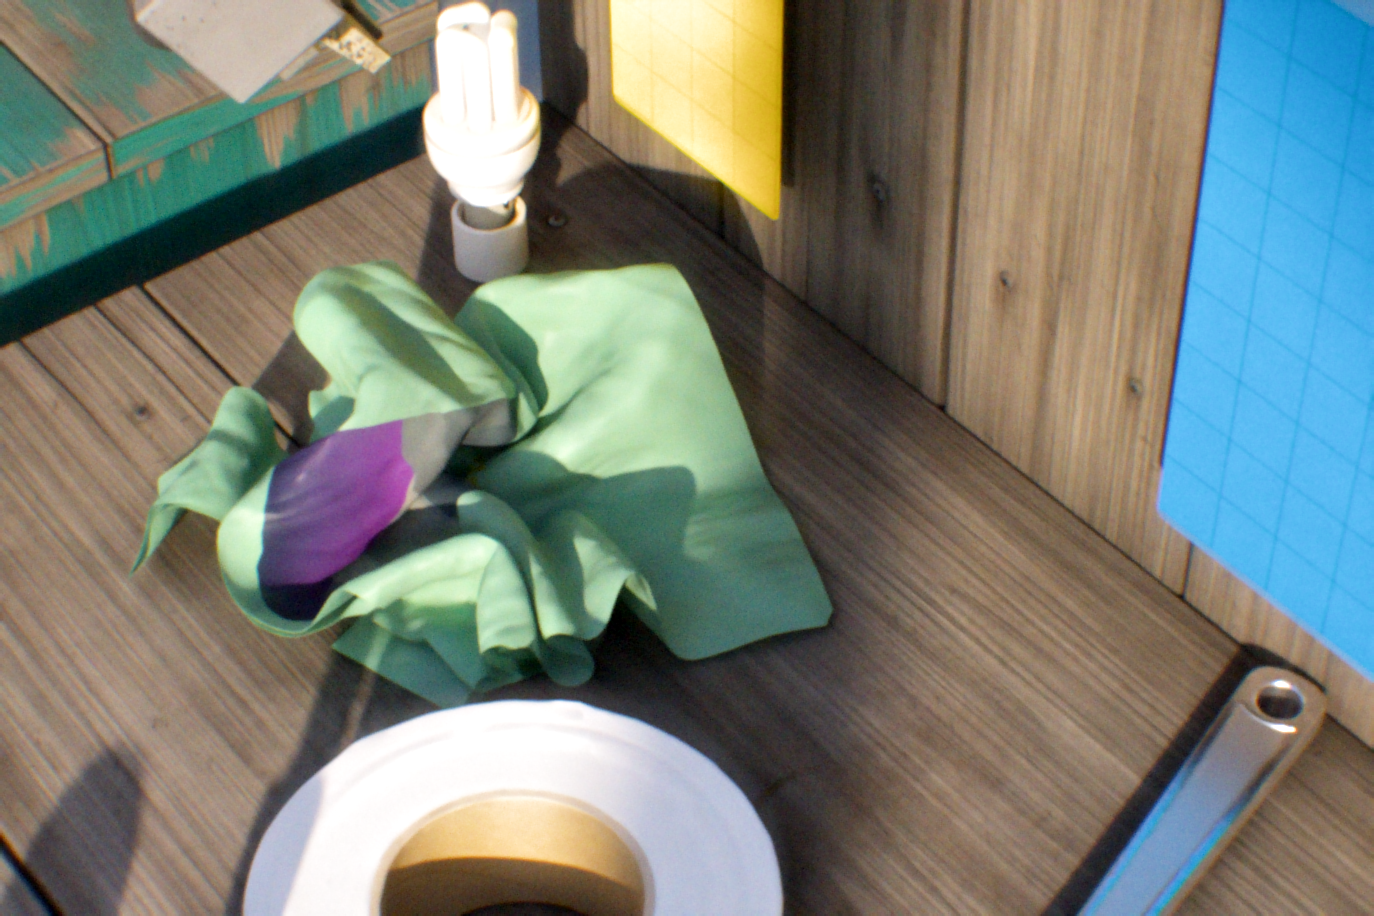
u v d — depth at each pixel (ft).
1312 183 2.511
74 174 3.808
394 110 4.184
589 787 2.716
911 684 3.047
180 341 3.495
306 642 3.107
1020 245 3.098
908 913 2.813
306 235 3.650
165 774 2.965
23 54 3.980
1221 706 3.012
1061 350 3.122
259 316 3.529
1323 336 2.591
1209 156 2.615
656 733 2.764
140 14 2.962
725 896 2.612
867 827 2.898
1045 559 3.185
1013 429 3.273
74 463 3.331
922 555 3.193
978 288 3.204
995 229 3.124
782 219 3.491
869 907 2.820
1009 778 2.944
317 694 3.049
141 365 3.462
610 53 3.661
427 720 2.782
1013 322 3.176
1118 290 2.985
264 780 2.958
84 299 3.998
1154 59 2.764
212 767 2.972
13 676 3.073
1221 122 2.579
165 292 3.569
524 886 2.805
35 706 3.039
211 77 3.035
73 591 3.171
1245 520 2.815
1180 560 3.111
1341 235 2.509
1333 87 2.431
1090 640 3.089
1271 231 2.588
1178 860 2.806
